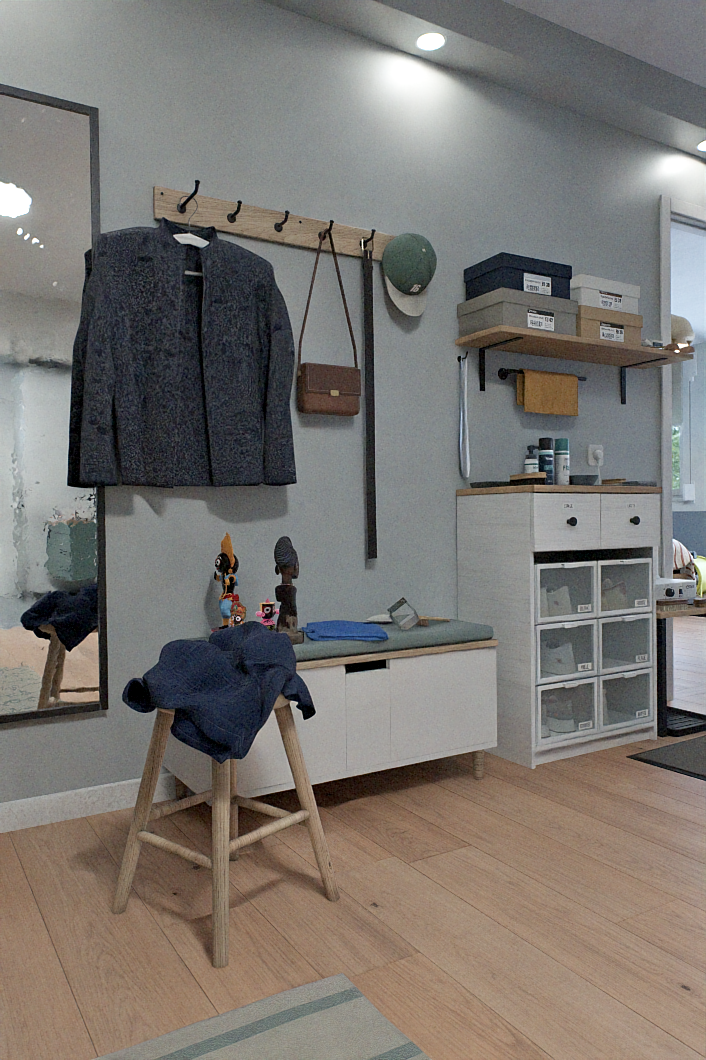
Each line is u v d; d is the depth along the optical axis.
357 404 2.421
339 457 2.483
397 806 2.123
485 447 2.788
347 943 1.441
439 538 2.686
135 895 1.636
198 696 1.438
